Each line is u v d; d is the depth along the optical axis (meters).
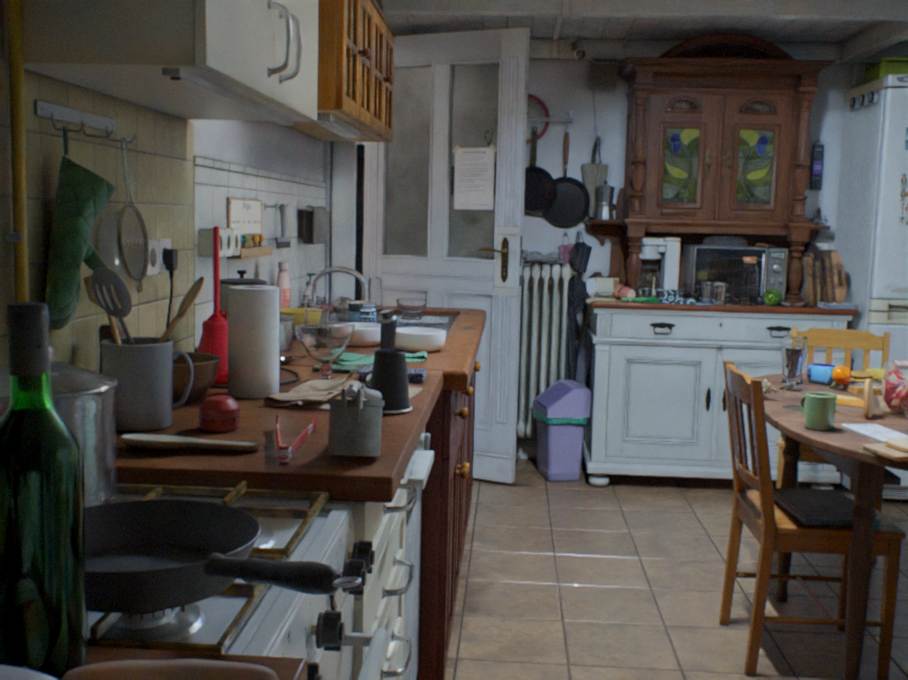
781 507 3.048
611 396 4.890
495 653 3.019
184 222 2.421
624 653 3.042
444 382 2.498
